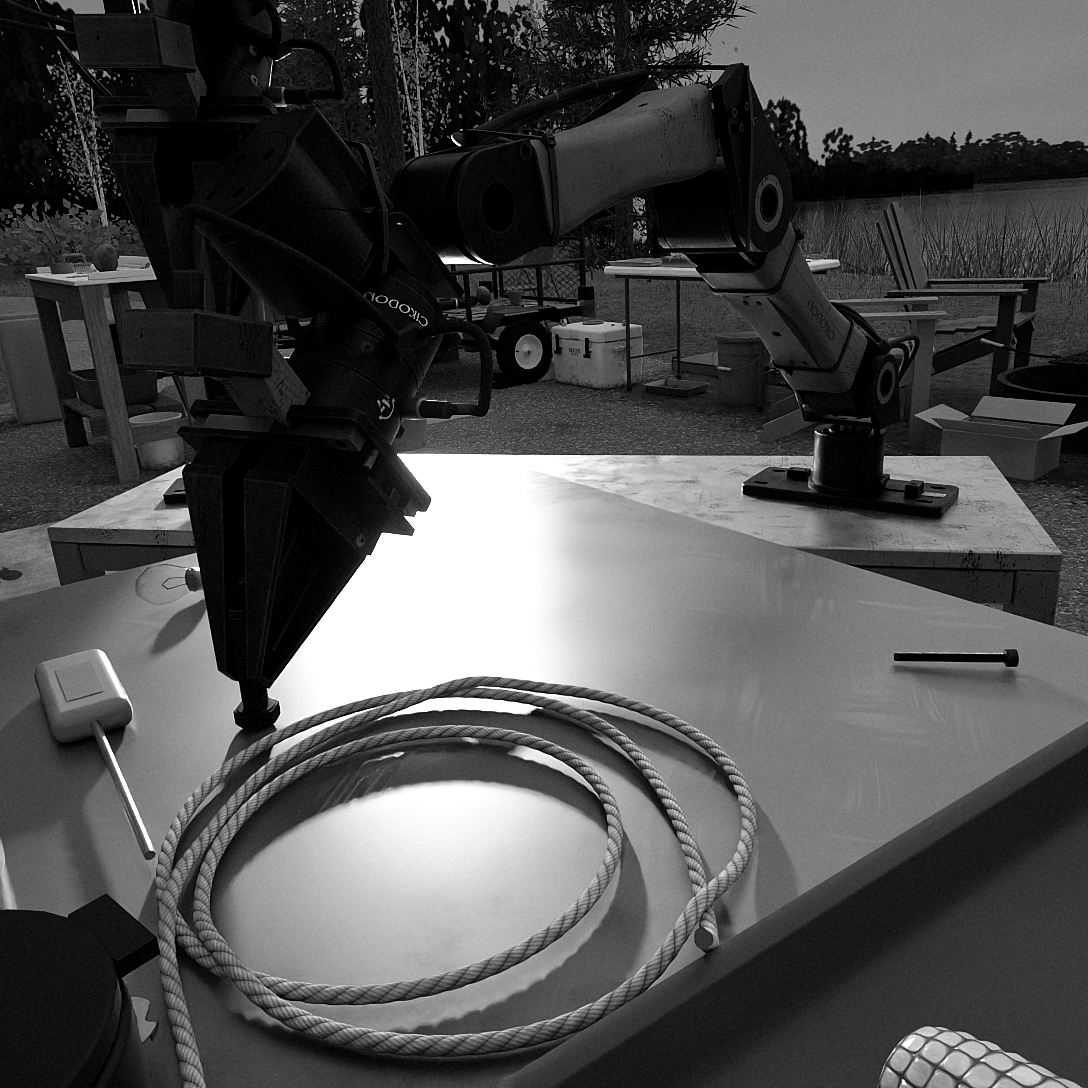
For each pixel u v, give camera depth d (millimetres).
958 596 801
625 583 590
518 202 515
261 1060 273
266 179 409
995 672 460
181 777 413
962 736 409
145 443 4627
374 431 423
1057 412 3900
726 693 454
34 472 4768
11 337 5761
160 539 962
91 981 137
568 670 485
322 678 492
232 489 430
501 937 312
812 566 600
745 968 263
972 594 798
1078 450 4055
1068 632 496
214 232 418
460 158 495
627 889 330
